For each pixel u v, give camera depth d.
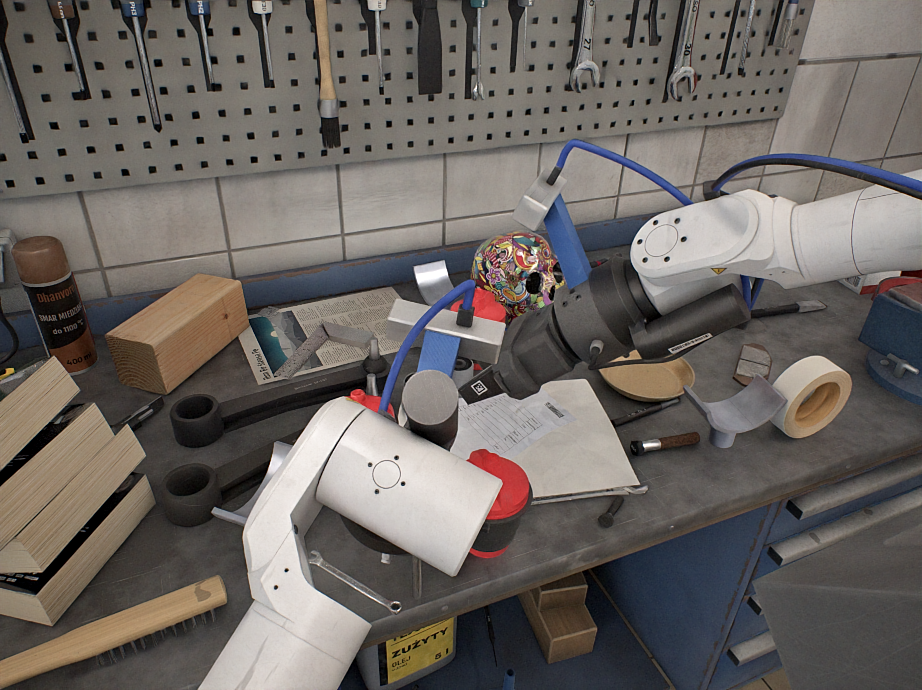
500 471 0.726
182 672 0.656
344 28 1.061
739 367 1.103
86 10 0.921
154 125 1.025
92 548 0.730
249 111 1.087
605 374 1.076
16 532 0.643
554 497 0.853
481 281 1.166
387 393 0.520
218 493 0.817
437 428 0.422
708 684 1.291
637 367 1.101
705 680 1.270
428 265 1.209
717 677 1.286
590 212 1.461
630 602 1.456
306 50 1.055
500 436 0.943
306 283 1.238
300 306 1.235
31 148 0.978
